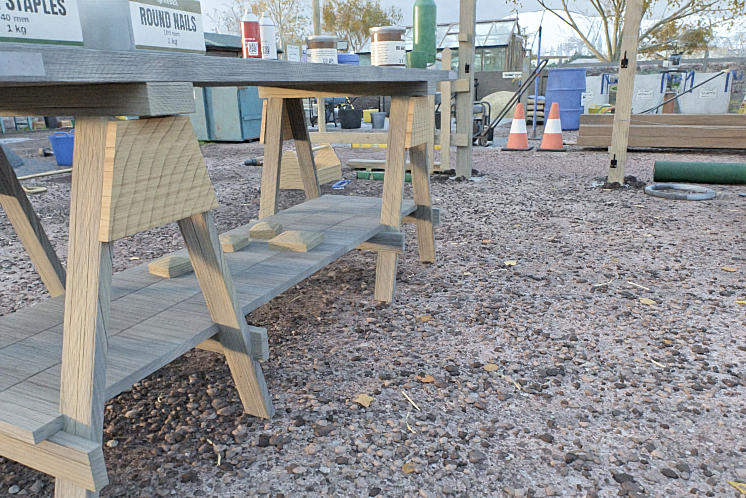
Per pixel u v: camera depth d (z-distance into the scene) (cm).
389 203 182.1
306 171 225.8
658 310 172.1
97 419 77.6
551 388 129.8
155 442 113.7
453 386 131.9
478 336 157.8
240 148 680.8
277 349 153.0
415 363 142.0
